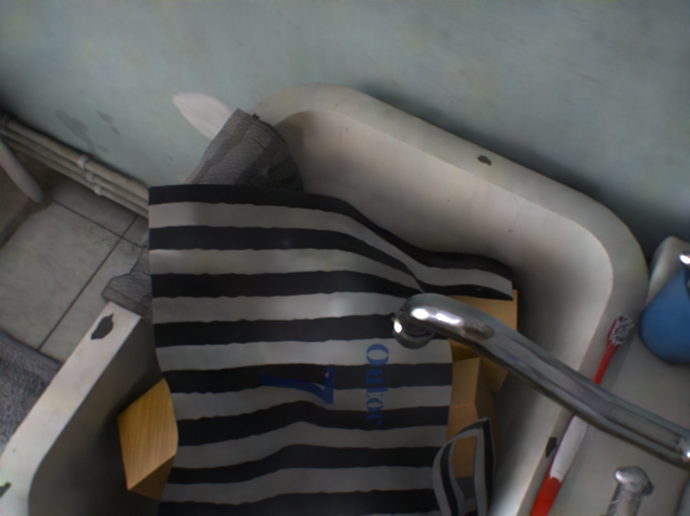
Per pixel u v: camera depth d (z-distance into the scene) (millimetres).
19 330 1428
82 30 946
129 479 579
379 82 714
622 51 532
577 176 681
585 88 581
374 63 692
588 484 549
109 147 1275
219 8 746
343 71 729
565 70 576
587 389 351
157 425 591
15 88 1264
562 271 689
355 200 783
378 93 730
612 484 549
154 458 574
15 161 1394
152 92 996
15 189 1506
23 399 1367
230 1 726
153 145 1160
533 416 631
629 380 581
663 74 530
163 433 582
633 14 500
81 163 1337
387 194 744
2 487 545
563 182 699
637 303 606
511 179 653
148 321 604
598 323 599
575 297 678
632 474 276
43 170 1525
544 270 709
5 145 1349
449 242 756
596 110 596
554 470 542
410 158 679
